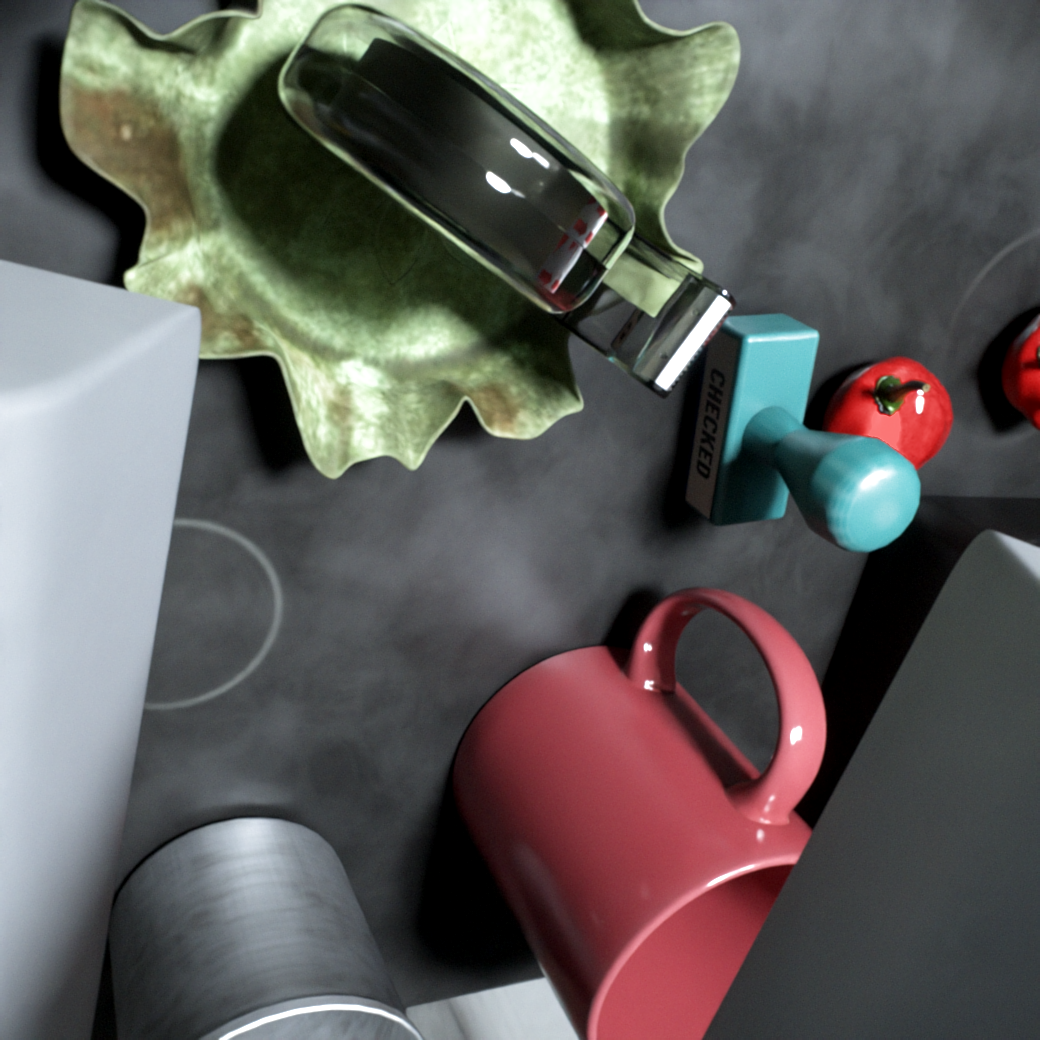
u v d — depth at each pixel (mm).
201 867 303
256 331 245
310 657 308
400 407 267
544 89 261
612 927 268
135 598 51
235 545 284
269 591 294
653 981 331
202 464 271
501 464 304
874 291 326
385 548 302
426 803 349
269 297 258
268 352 239
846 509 263
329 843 341
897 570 364
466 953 388
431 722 335
